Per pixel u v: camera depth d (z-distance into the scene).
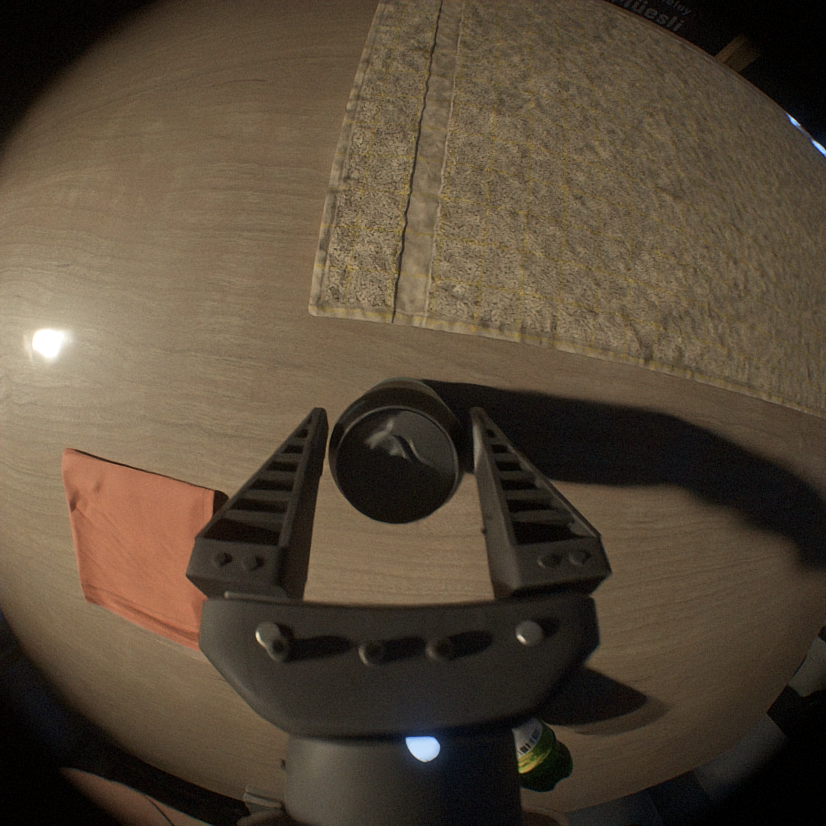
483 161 0.212
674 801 0.565
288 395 0.237
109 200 0.212
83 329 0.227
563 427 0.241
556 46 0.193
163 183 0.212
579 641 0.068
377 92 0.203
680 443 0.244
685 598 0.267
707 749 0.336
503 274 0.224
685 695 0.294
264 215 0.220
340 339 0.232
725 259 0.220
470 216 0.218
